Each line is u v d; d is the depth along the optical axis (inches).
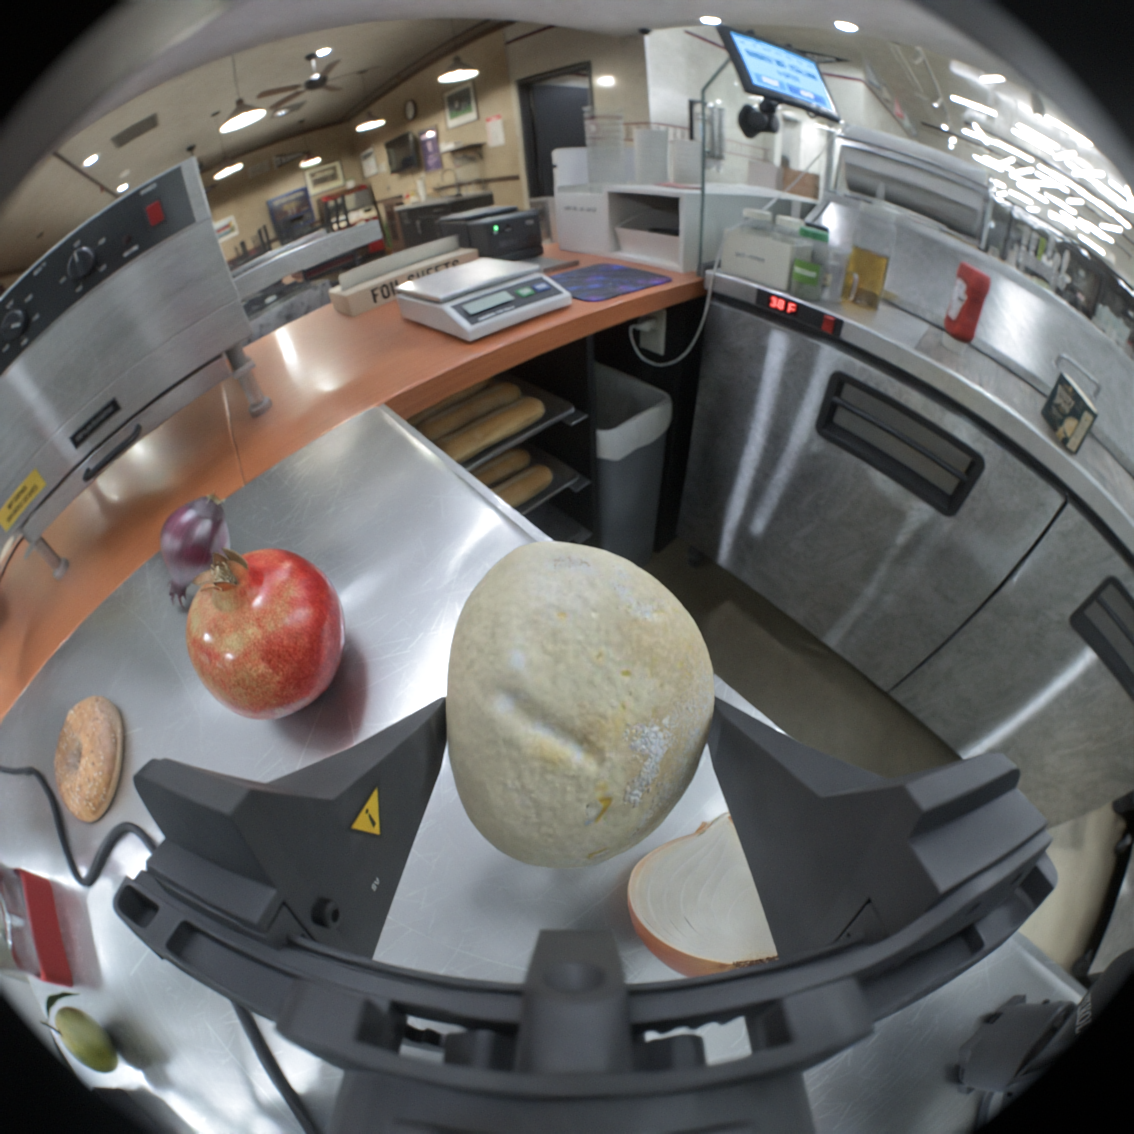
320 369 22.59
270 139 141.75
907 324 21.75
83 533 16.00
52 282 6.57
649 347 37.22
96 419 12.16
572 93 104.48
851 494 28.70
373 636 9.91
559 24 51.37
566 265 31.08
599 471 38.16
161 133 53.37
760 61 13.61
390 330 25.14
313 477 14.32
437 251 32.12
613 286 26.59
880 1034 2.89
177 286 12.21
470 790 3.86
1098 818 17.46
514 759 3.68
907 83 58.81
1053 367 15.77
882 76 64.74
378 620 10.20
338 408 18.73
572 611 4.11
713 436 37.19
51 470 10.94
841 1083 2.32
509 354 21.82
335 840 2.44
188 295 12.91
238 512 13.62
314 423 18.14
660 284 27.03
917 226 23.33
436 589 10.67
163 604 11.06
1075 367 13.62
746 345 28.90
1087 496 11.74
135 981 3.09
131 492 17.57
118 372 12.07
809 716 40.68
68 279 7.28
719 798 7.04
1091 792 13.08
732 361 30.82
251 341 46.42
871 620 32.75
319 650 7.68
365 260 241.46
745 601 50.85
